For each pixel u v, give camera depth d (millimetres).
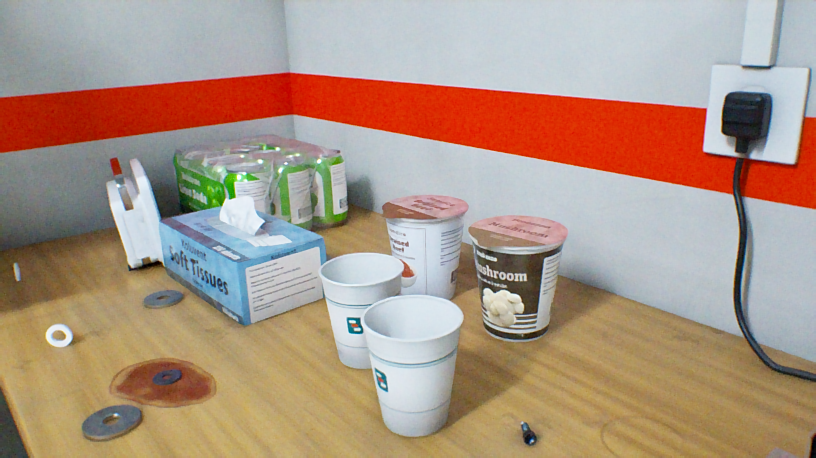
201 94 1127
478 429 510
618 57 686
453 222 702
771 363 577
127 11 1024
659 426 506
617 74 691
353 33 1045
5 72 937
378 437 504
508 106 820
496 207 875
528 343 640
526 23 771
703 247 657
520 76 795
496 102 834
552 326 673
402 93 979
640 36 662
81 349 657
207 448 498
